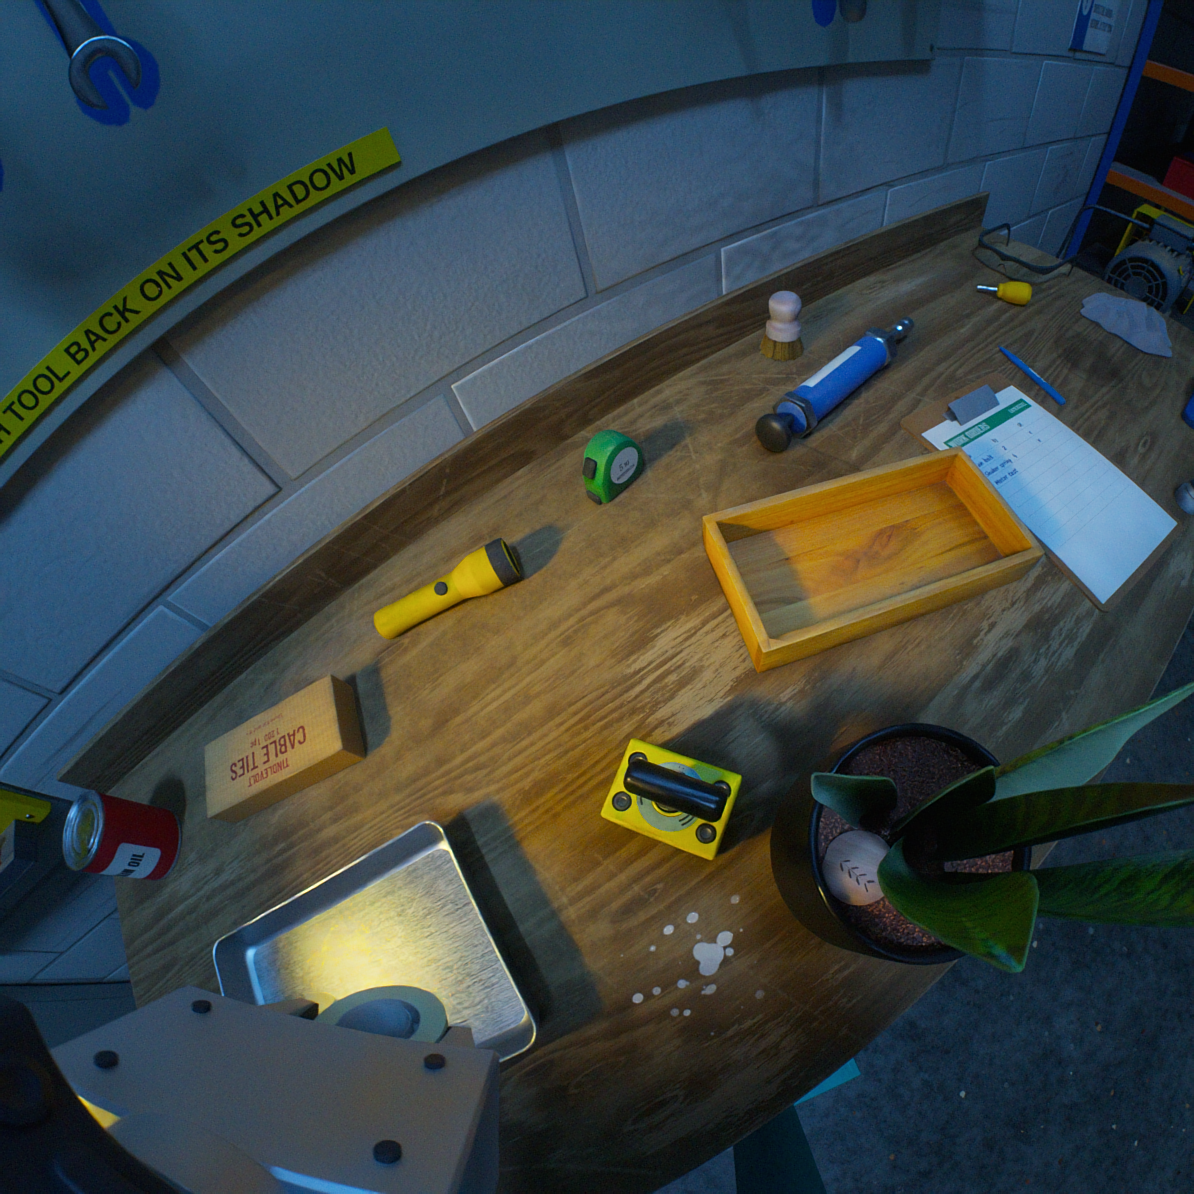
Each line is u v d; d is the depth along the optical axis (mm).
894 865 144
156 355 300
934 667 396
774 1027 294
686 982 323
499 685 476
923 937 207
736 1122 264
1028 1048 741
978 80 494
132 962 392
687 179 454
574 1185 257
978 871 213
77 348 246
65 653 390
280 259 314
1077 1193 518
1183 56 645
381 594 565
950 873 210
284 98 223
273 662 553
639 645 467
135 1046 75
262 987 363
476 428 555
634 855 378
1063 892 119
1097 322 573
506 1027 324
